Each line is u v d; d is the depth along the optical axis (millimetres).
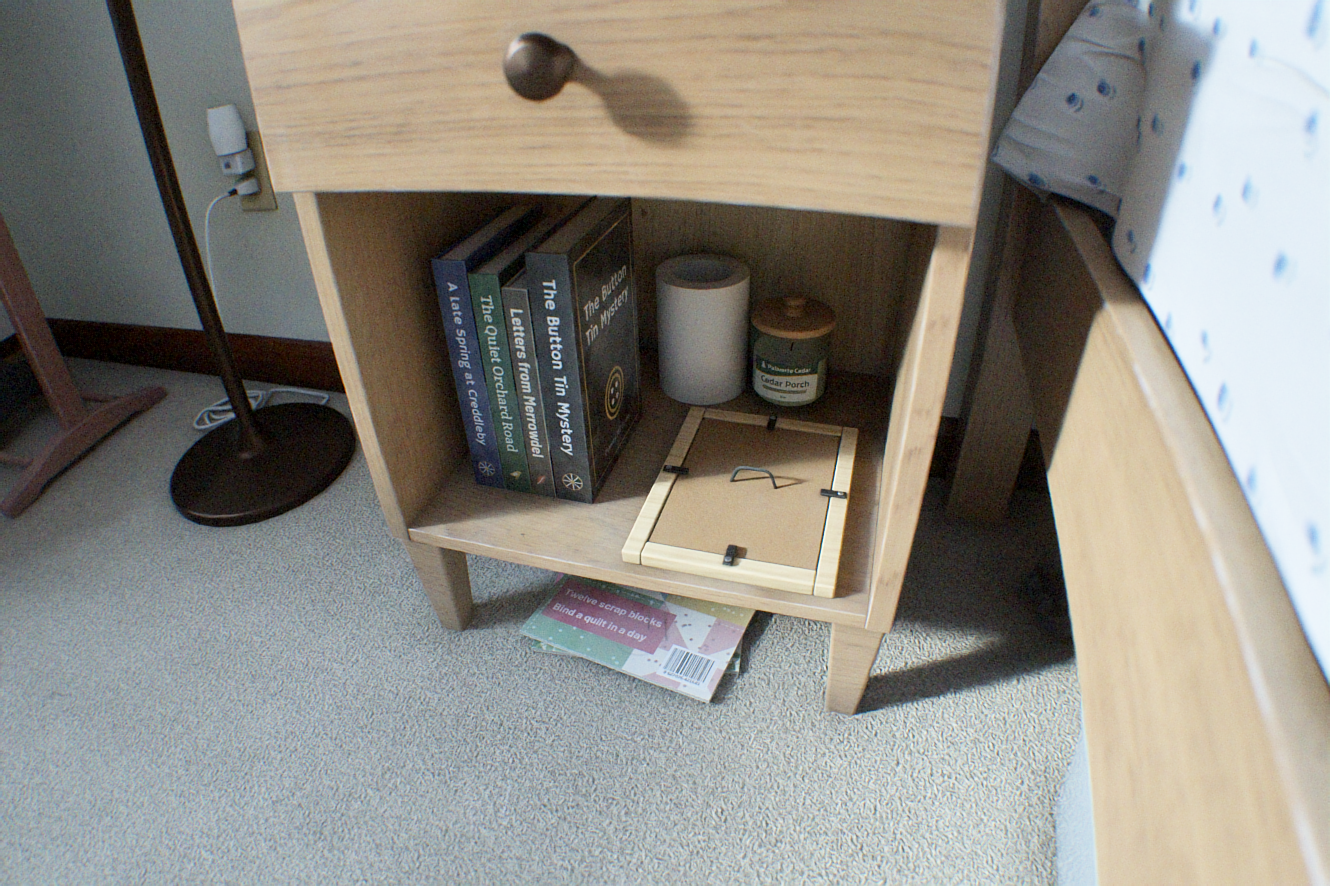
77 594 764
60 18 854
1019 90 615
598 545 622
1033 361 577
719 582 585
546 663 701
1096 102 487
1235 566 226
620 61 346
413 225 581
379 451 591
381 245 546
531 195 774
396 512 630
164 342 1173
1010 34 617
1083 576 379
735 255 799
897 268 757
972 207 342
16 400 1028
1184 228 337
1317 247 210
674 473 676
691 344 751
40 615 734
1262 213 253
